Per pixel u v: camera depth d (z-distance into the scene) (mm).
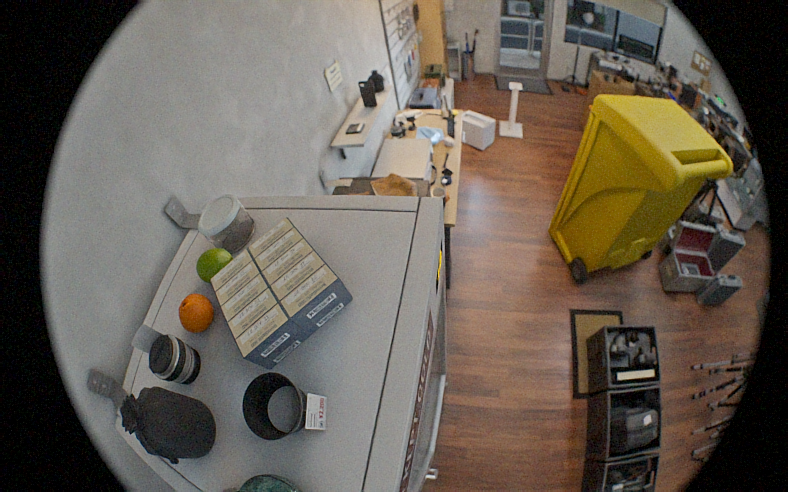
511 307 1939
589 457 1202
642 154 1007
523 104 3505
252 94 657
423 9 2336
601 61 3051
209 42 452
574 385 1548
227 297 313
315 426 255
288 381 276
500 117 3338
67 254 229
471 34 3622
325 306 320
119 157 321
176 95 418
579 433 1362
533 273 2062
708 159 955
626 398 1394
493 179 2686
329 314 335
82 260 263
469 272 2148
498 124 3244
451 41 3795
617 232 1393
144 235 407
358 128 1180
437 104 2318
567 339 1734
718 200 2131
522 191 2551
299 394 261
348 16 1107
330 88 1080
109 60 219
